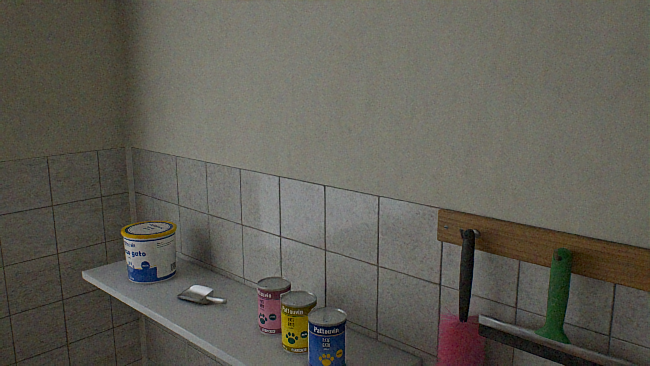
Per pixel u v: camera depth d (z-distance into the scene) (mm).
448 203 1042
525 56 900
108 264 1678
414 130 1069
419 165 1073
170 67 1614
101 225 1824
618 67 809
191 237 1676
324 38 1190
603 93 828
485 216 993
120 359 1942
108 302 1880
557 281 866
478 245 992
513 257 950
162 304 1397
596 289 878
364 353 1157
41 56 1621
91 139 1762
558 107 877
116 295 1486
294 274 1375
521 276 962
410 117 1070
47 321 1739
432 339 1115
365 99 1139
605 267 848
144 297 1440
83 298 1814
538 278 942
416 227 1099
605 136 836
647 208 812
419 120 1057
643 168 807
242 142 1438
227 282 1536
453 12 975
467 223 1001
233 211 1509
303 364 1116
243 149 1440
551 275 874
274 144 1353
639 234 825
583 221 877
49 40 1631
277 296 1216
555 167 894
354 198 1200
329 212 1258
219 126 1495
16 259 1647
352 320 1261
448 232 1031
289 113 1300
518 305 975
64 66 1672
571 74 855
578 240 870
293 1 1236
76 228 1765
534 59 891
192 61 1534
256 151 1405
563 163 885
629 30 792
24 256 1663
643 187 811
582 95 849
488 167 975
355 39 1133
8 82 1568
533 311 957
